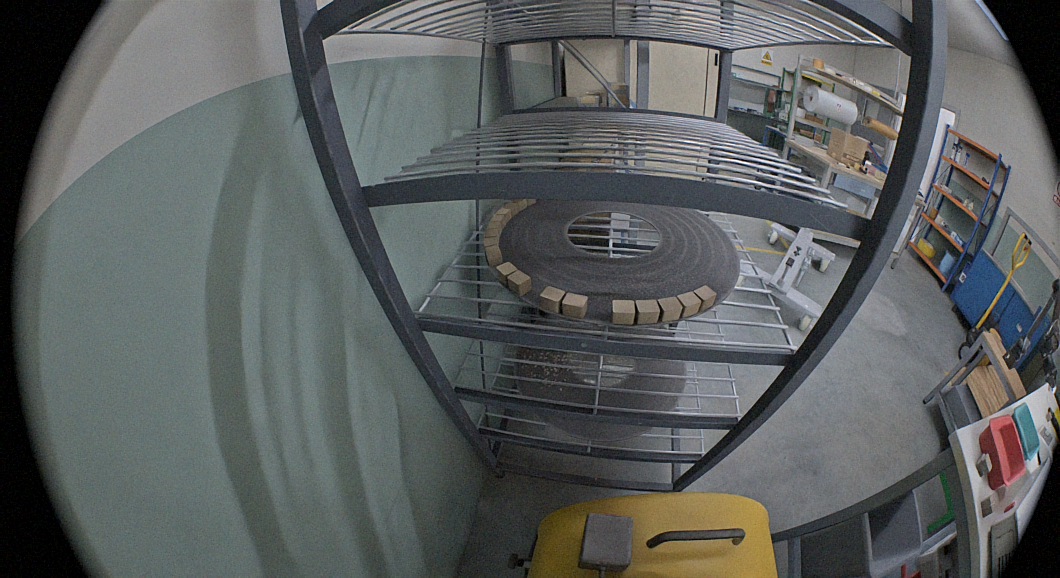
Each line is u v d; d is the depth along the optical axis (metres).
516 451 1.045
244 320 0.206
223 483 0.151
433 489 0.603
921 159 0.100
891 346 1.080
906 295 1.374
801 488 0.737
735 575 0.249
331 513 0.298
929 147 0.088
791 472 0.799
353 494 0.352
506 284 0.497
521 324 0.436
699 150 0.369
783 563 0.552
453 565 0.678
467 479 0.801
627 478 0.929
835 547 0.397
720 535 0.277
